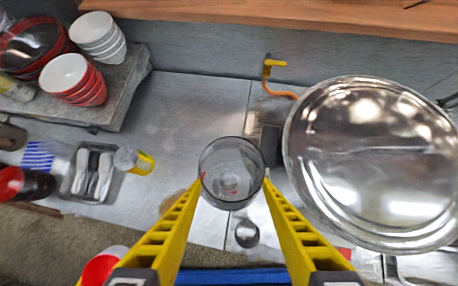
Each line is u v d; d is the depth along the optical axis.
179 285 0.992
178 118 0.615
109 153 0.589
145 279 0.063
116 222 0.517
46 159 0.589
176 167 0.559
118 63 0.542
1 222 1.341
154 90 0.661
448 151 0.250
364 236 0.230
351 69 0.522
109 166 0.545
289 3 0.411
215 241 0.483
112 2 0.462
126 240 1.238
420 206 0.229
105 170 0.566
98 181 0.560
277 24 0.416
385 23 0.372
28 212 1.353
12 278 1.176
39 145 0.616
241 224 0.490
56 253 1.240
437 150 0.249
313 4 0.405
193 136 0.589
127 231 1.257
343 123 0.271
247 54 0.546
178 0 0.443
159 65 0.673
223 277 0.999
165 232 0.089
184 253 1.187
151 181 0.550
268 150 0.335
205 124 0.600
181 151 0.575
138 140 0.599
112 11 0.459
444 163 0.244
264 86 0.575
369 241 0.227
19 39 0.467
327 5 0.401
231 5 0.422
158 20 0.484
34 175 0.494
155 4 0.445
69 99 0.411
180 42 0.547
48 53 0.407
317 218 0.244
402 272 0.426
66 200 0.514
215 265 1.151
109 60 0.491
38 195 0.506
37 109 0.513
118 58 0.504
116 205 0.533
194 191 0.139
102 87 0.445
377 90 0.293
